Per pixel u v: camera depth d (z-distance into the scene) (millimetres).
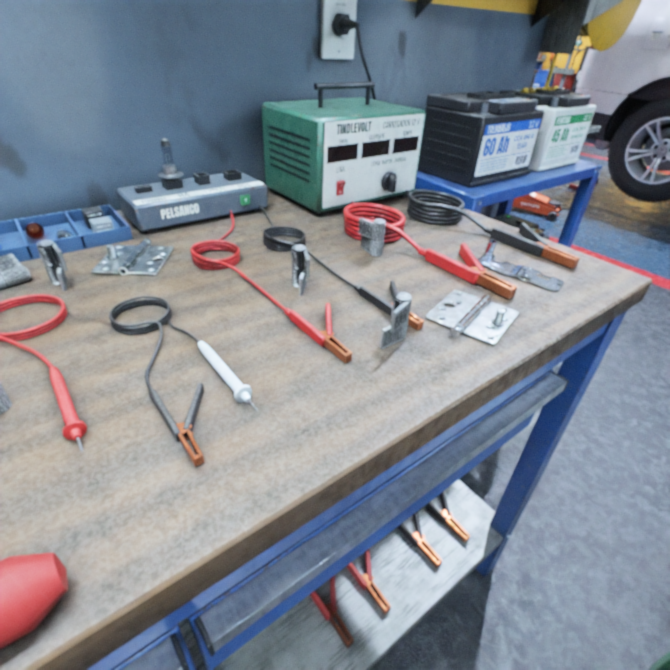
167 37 721
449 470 472
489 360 473
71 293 549
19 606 231
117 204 799
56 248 536
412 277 626
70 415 366
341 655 832
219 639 331
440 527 1057
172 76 753
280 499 323
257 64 830
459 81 1172
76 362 441
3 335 457
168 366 442
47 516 304
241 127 871
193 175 780
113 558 283
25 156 684
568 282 635
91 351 456
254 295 565
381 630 870
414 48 1032
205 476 337
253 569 362
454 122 982
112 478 332
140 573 276
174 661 317
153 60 725
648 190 3287
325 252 683
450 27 1066
